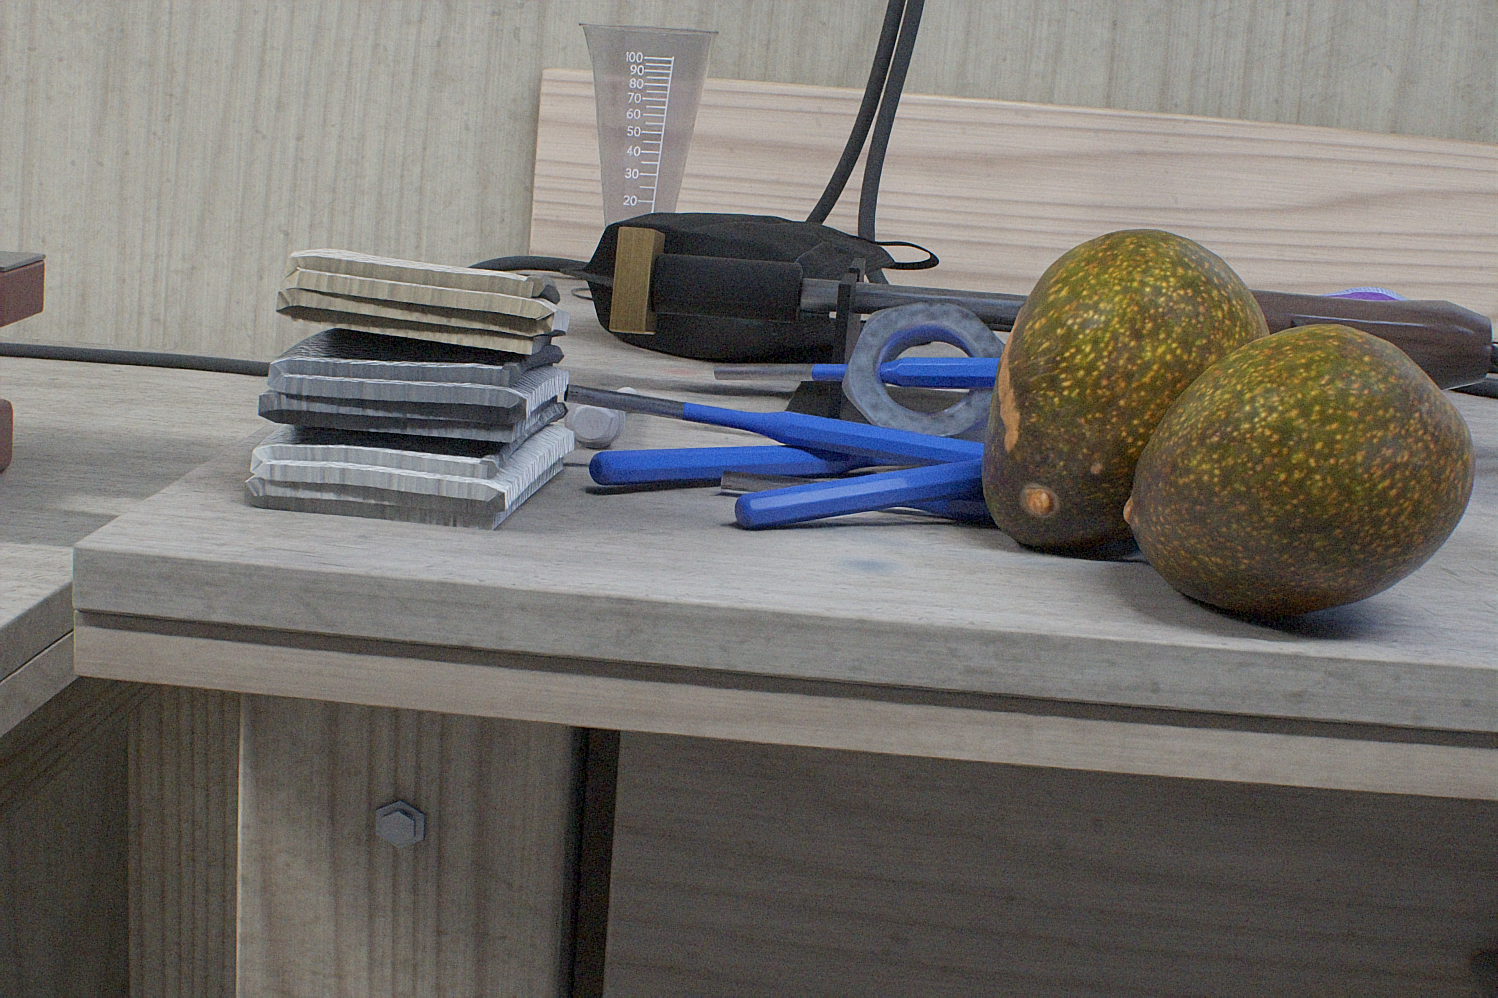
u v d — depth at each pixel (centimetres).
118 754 137.6
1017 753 65.3
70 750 104.0
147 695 113.8
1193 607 67.6
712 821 71.6
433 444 72.0
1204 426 63.9
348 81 128.7
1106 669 64.4
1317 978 70.9
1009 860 71.0
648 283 91.4
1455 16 122.6
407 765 72.1
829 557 70.6
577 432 82.6
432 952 73.3
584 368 98.6
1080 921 71.2
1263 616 66.4
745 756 71.1
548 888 72.5
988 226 125.3
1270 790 69.8
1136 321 69.9
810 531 73.6
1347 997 70.9
